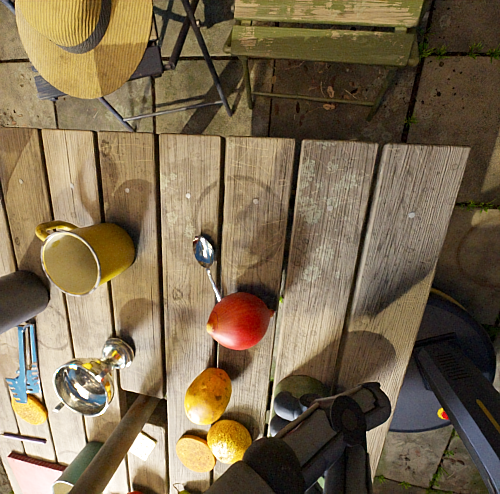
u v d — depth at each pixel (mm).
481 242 933
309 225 324
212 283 360
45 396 522
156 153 345
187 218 355
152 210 362
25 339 458
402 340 339
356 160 293
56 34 523
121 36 562
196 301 387
